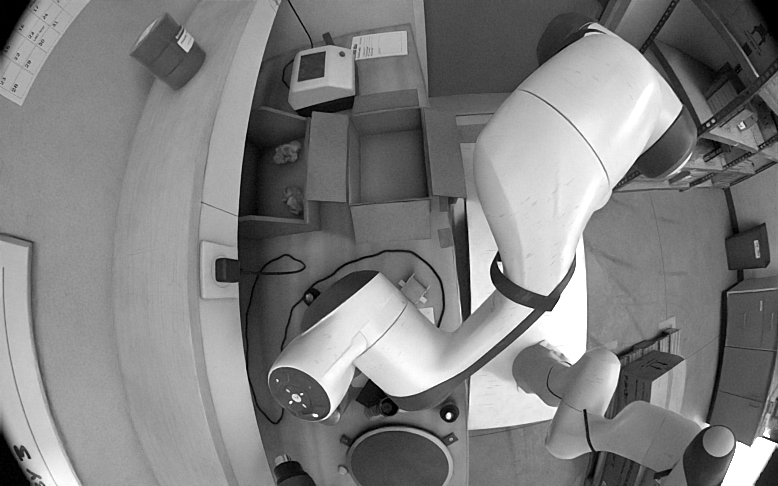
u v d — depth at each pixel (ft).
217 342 1.068
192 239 0.996
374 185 2.338
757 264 2.127
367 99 2.178
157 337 0.923
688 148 0.426
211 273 1.084
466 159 2.807
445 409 1.826
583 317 2.353
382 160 2.367
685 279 4.016
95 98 0.819
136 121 1.277
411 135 2.370
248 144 2.384
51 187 0.586
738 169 2.391
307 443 2.052
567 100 0.413
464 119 5.461
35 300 0.429
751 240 2.410
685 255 4.106
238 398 1.102
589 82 0.381
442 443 1.845
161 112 1.191
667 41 1.811
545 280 0.582
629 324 4.222
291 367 0.711
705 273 3.848
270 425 2.126
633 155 0.415
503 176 0.522
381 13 2.518
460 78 4.228
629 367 3.526
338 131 2.017
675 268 4.138
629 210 4.602
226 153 1.285
